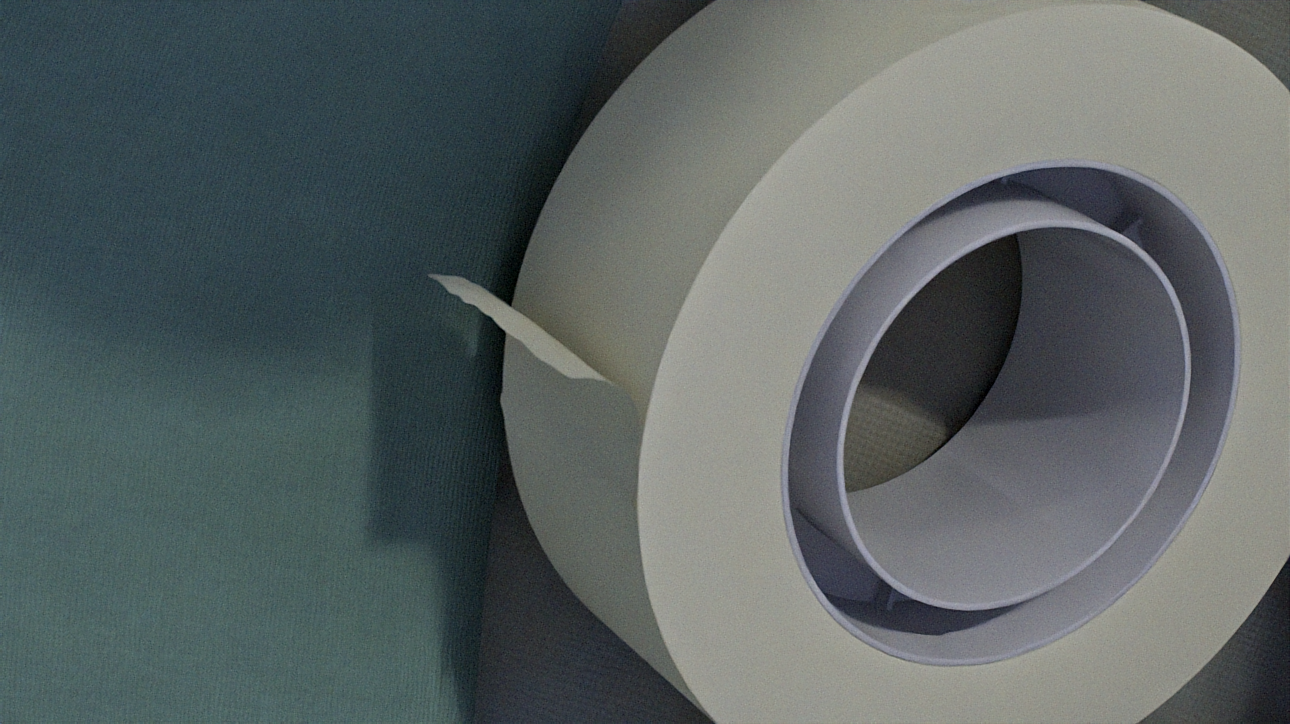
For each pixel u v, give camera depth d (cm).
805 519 21.2
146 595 20.9
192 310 20.4
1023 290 22.6
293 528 21.1
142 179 20.0
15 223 19.8
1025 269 22.5
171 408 20.6
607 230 19.9
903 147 19.4
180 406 20.6
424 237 20.8
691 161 19.5
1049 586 21.2
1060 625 21.4
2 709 20.8
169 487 20.8
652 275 19.4
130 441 20.6
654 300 19.3
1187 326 21.6
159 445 20.6
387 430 21.1
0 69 19.5
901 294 19.8
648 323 19.3
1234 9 22.8
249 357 20.7
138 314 20.3
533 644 22.3
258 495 21.0
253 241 20.4
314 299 20.7
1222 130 20.5
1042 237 22.1
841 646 20.5
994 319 22.9
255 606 21.2
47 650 20.8
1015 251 22.8
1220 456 21.5
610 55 21.1
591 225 20.1
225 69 20.0
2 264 19.9
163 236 20.2
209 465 20.8
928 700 21.0
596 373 19.2
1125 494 21.4
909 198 19.5
